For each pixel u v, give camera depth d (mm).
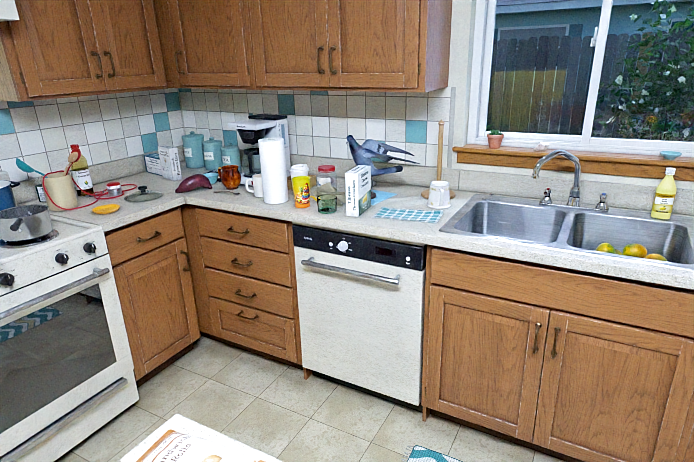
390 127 2323
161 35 2457
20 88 1892
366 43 1915
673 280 1377
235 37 2210
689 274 1370
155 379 2420
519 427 1821
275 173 2070
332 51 1996
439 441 1988
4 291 1621
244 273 2291
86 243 1847
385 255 1860
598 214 1870
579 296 1551
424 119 2227
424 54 1836
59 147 2349
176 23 2353
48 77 1964
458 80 2101
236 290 2359
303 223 2017
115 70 2214
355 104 2374
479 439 1993
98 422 2030
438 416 2118
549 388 1708
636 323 1493
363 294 1981
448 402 1954
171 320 2365
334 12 1936
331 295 2069
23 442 1760
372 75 1944
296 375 2417
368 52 1923
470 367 1843
